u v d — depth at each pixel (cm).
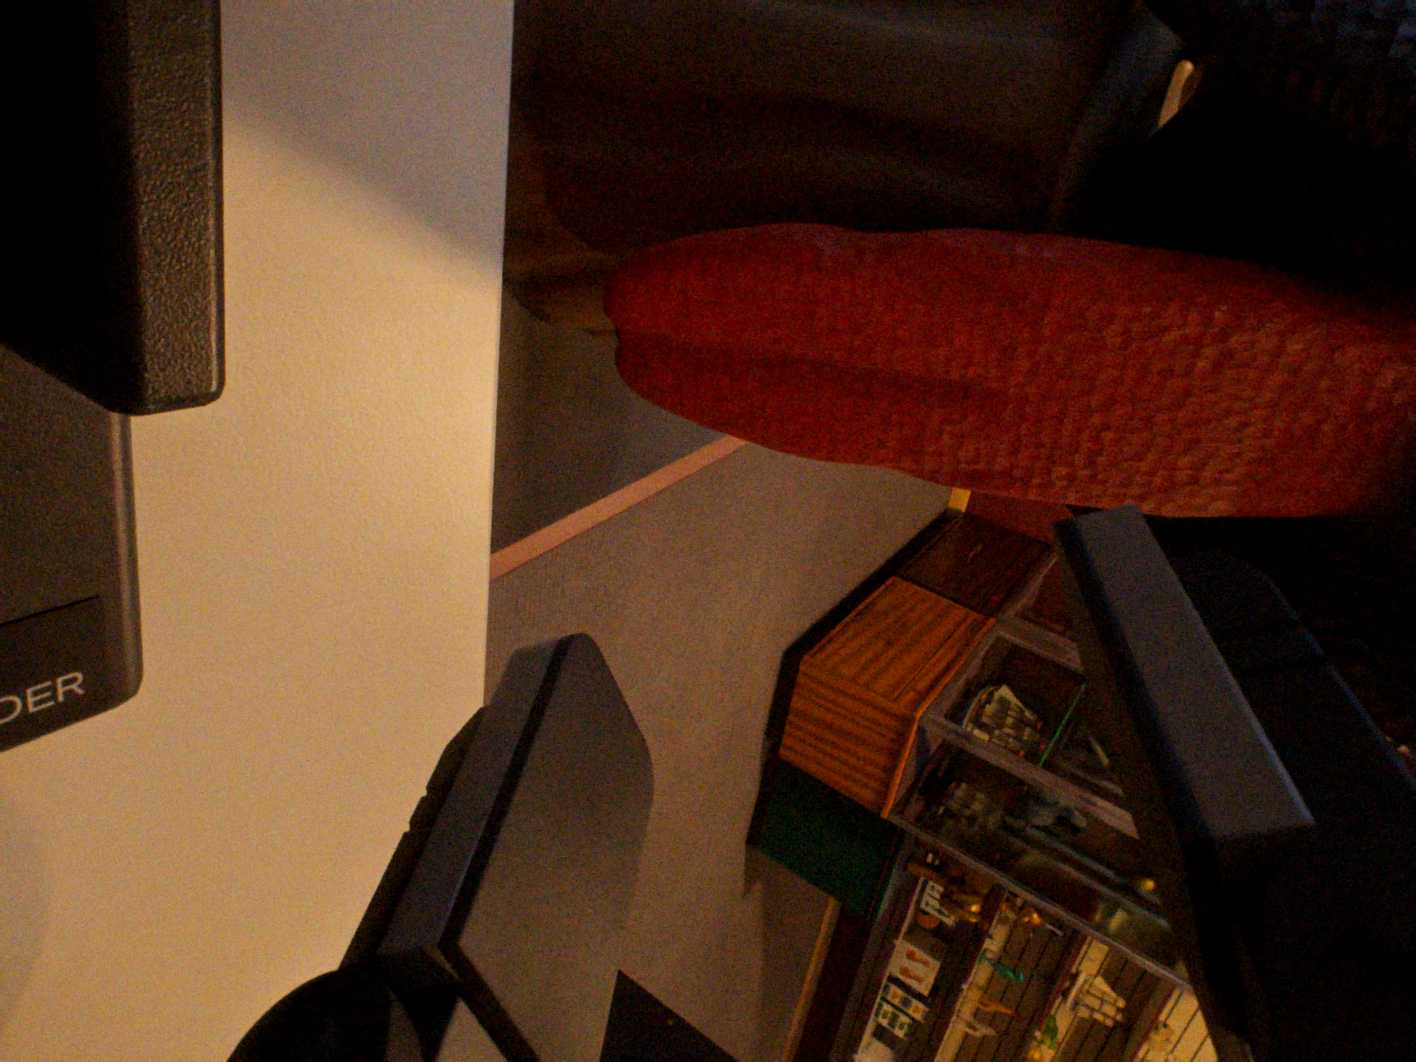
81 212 8.3
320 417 18.4
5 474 12.6
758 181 38.7
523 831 7.6
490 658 167.3
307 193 16.4
